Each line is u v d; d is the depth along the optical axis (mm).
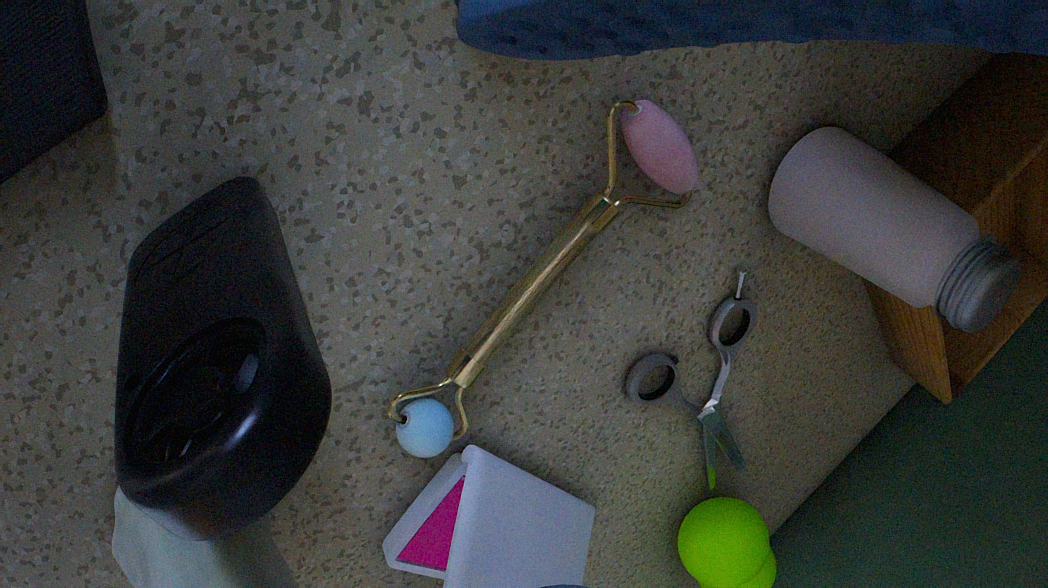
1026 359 560
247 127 97
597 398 278
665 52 166
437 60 121
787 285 317
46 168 60
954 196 272
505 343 215
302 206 124
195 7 65
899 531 573
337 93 109
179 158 89
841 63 217
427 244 162
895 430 587
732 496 465
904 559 568
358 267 150
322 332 155
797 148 231
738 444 412
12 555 100
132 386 72
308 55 96
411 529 232
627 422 308
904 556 568
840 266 338
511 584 255
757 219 262
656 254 237
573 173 181
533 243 192
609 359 264
